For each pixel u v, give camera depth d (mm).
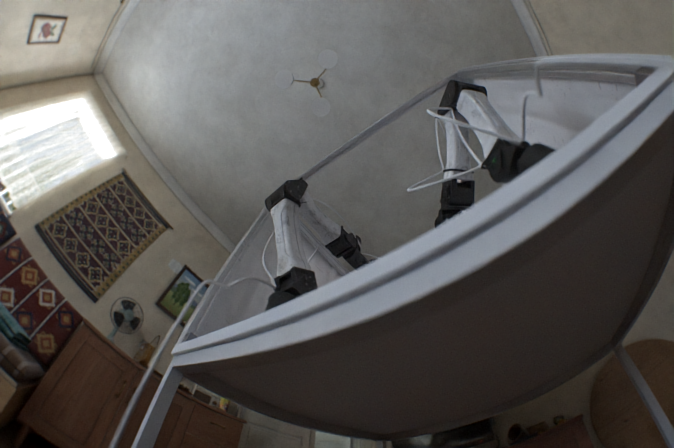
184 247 1921
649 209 188
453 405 529
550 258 225
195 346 363
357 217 2272
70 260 831
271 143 1934
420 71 1632
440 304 200
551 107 508
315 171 1171
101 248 1119
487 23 1383
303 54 1584
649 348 496
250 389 463
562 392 802
